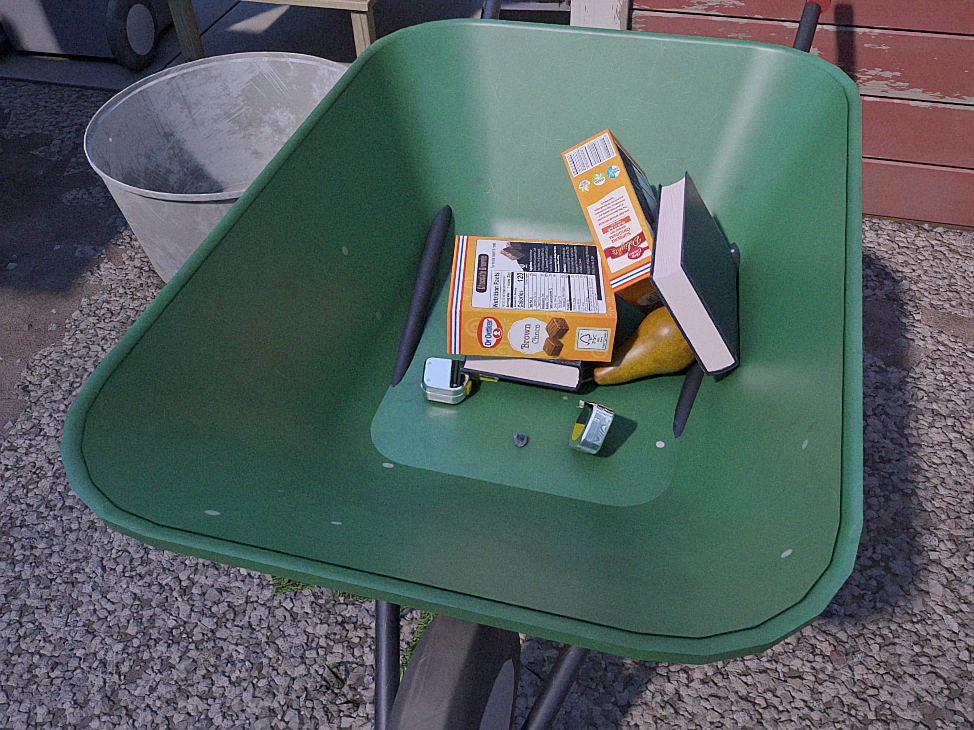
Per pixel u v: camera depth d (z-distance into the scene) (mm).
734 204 1187
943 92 1658
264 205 961
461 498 921
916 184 1787
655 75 1191
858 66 1668
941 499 1358
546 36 1214
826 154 1036
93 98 2359
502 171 1268
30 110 2328
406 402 1066
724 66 1168
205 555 640
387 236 1153
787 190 1110
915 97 1677
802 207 1031
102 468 706
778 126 1147
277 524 705
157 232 1618
